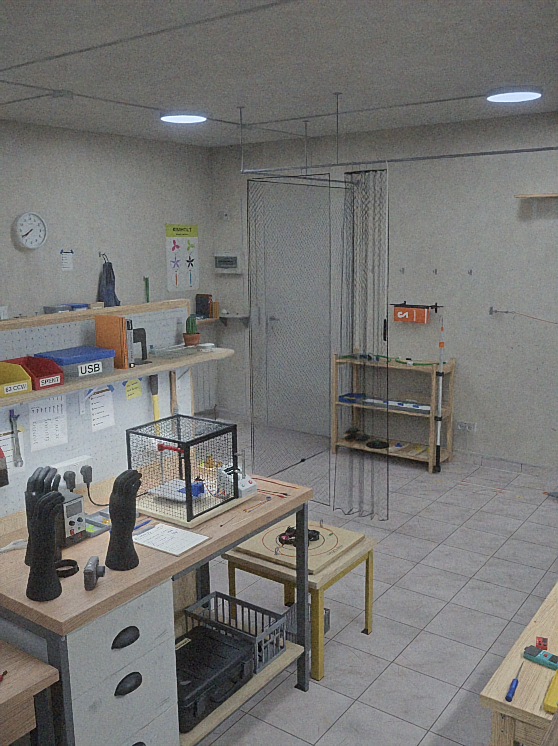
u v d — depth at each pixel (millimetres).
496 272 5262
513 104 4565
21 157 5055
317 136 5948
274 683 2914
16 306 5148
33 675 1765
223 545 2283
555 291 5039
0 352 2232
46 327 2361
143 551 2174
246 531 2377
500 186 5140
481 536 4289
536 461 5324
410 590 3655
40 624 1841
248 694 2534
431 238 5513
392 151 5581
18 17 2620
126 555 2053
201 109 4603
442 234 5456
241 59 3295
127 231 5921
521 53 3249
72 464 2451
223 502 2470
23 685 1727
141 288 6114
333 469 5536
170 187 6267
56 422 2431
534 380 5232
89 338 2511
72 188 5433
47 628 1825
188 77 3659
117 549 2053
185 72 3545
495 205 5184
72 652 1859
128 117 4880
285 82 3810
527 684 1674
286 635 3119
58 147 5294
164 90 3981
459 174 5301
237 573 3861
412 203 5556
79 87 3872
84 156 5491
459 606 3493
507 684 1675
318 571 2909
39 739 1791
